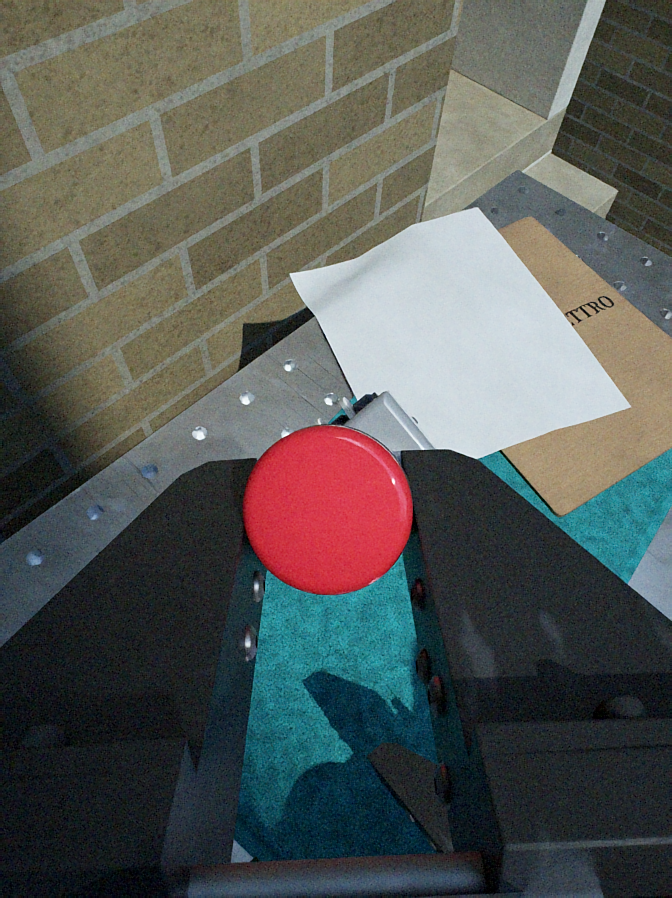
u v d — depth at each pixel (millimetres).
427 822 274
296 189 763
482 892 63
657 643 83
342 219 876
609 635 84
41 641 88
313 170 764
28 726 69
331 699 401
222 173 659
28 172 506
